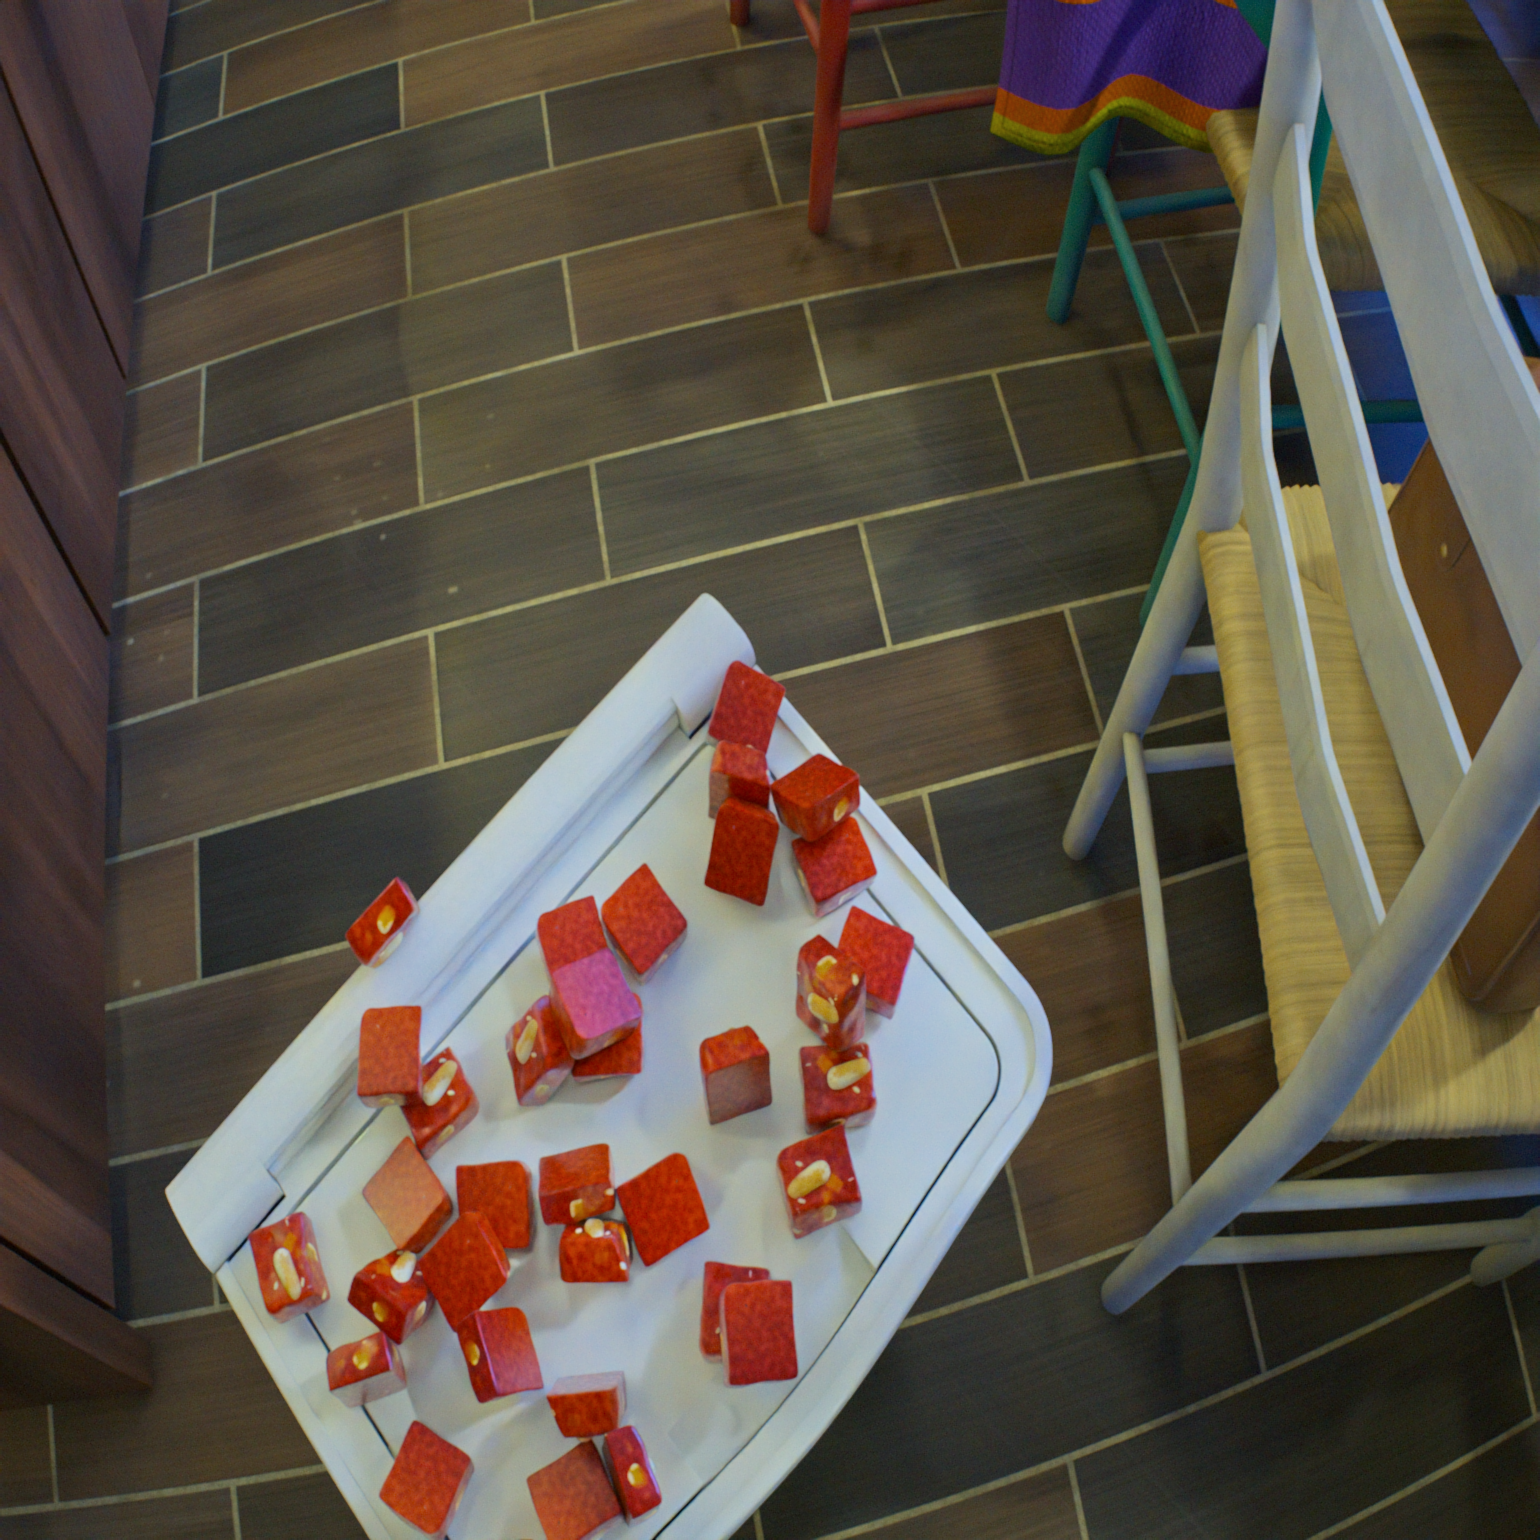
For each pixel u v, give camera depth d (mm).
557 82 1780
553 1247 662
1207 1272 1205
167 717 1425
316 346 1612
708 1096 664
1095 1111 1264
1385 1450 1135
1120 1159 1246
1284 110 678
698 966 715
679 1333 647
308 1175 673
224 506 1527
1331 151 1114
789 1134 683
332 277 1655
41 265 1236
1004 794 1383
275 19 1869
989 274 1639
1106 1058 1282
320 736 1413
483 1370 604
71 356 1312
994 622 1457
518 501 1518
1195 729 1409
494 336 1609
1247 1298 1195
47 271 1252
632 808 747
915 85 1770
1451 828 526
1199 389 1576
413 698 1429
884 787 1387
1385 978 623
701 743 761
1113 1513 1128
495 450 1545
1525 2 1929
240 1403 1163
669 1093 691
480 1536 610
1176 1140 1040
